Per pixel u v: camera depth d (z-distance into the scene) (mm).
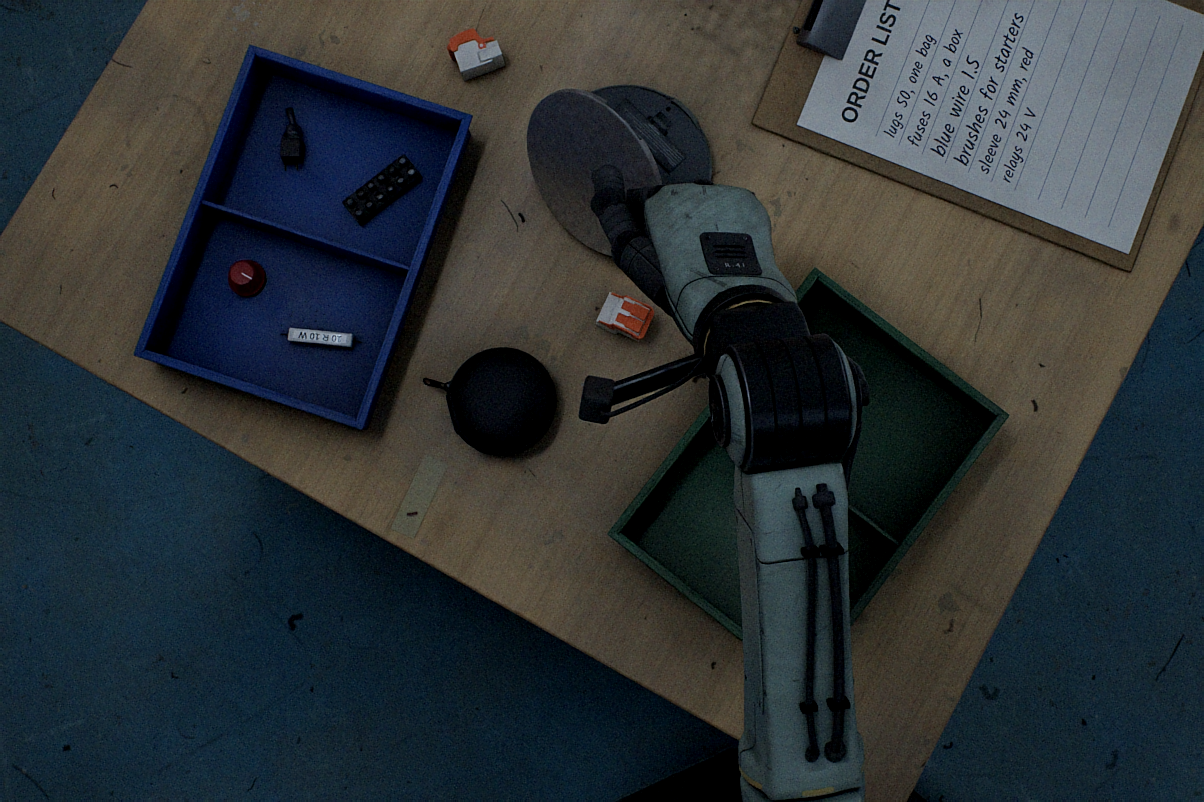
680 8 1354
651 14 1353
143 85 1344
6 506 2136
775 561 968
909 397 1302
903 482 1292
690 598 1243
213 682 2102
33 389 2158
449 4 1355
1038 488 1295
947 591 1283
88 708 2097
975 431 1298
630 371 1309
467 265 1322
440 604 2117
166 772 2085
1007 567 1286
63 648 2109
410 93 1343
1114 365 1310
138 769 2086
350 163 1330
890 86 1339
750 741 1042
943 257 1323
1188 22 1347
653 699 2099
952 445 1296
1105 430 2150
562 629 1279
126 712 2097
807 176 1333
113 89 1344
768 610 977
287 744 2091
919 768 1263
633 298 1318
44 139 2209
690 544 1285
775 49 1349
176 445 2147
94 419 2152
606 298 1318
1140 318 1315
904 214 1328
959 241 1325
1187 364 2163
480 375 1274
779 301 1036
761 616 983
